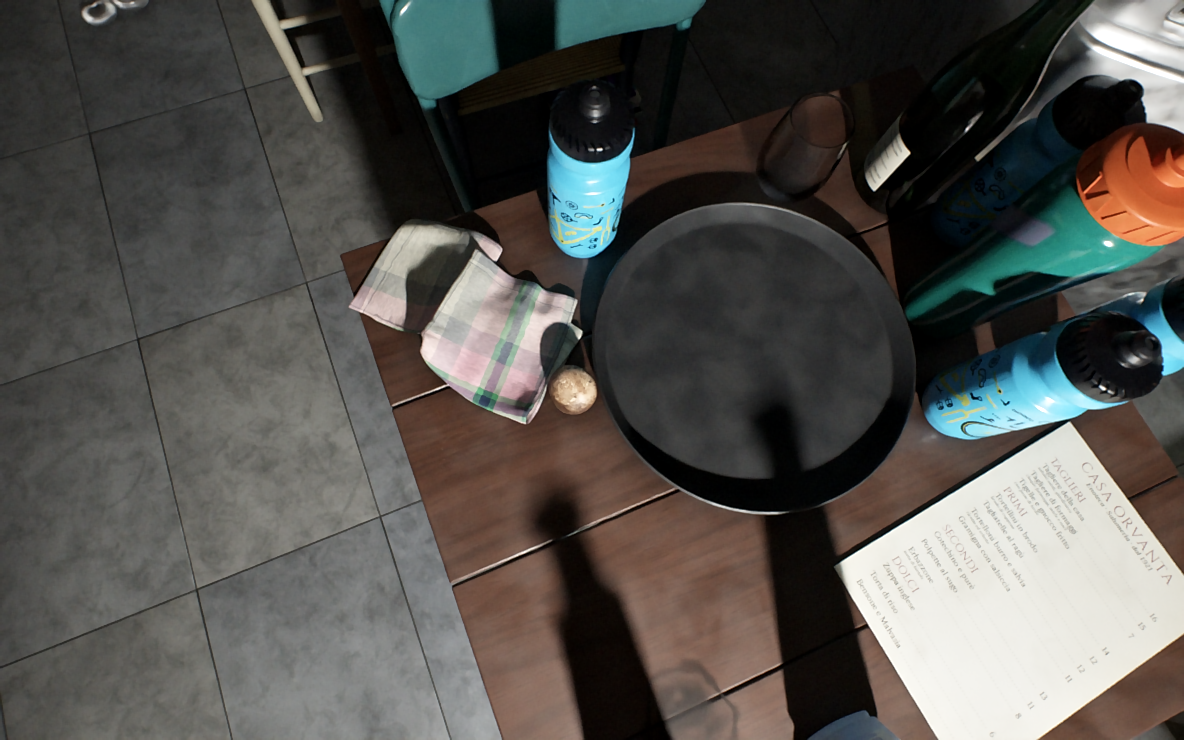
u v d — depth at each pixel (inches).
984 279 19.75
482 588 20.91
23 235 55.33
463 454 22.11
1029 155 20.38
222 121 59.45
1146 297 18.08
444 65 28.01
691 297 23.98
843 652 20.89
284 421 51.88
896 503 22.36
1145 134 15.32
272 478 50.57
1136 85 17.83
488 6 26.83
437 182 58.73
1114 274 33.52
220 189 57.47
